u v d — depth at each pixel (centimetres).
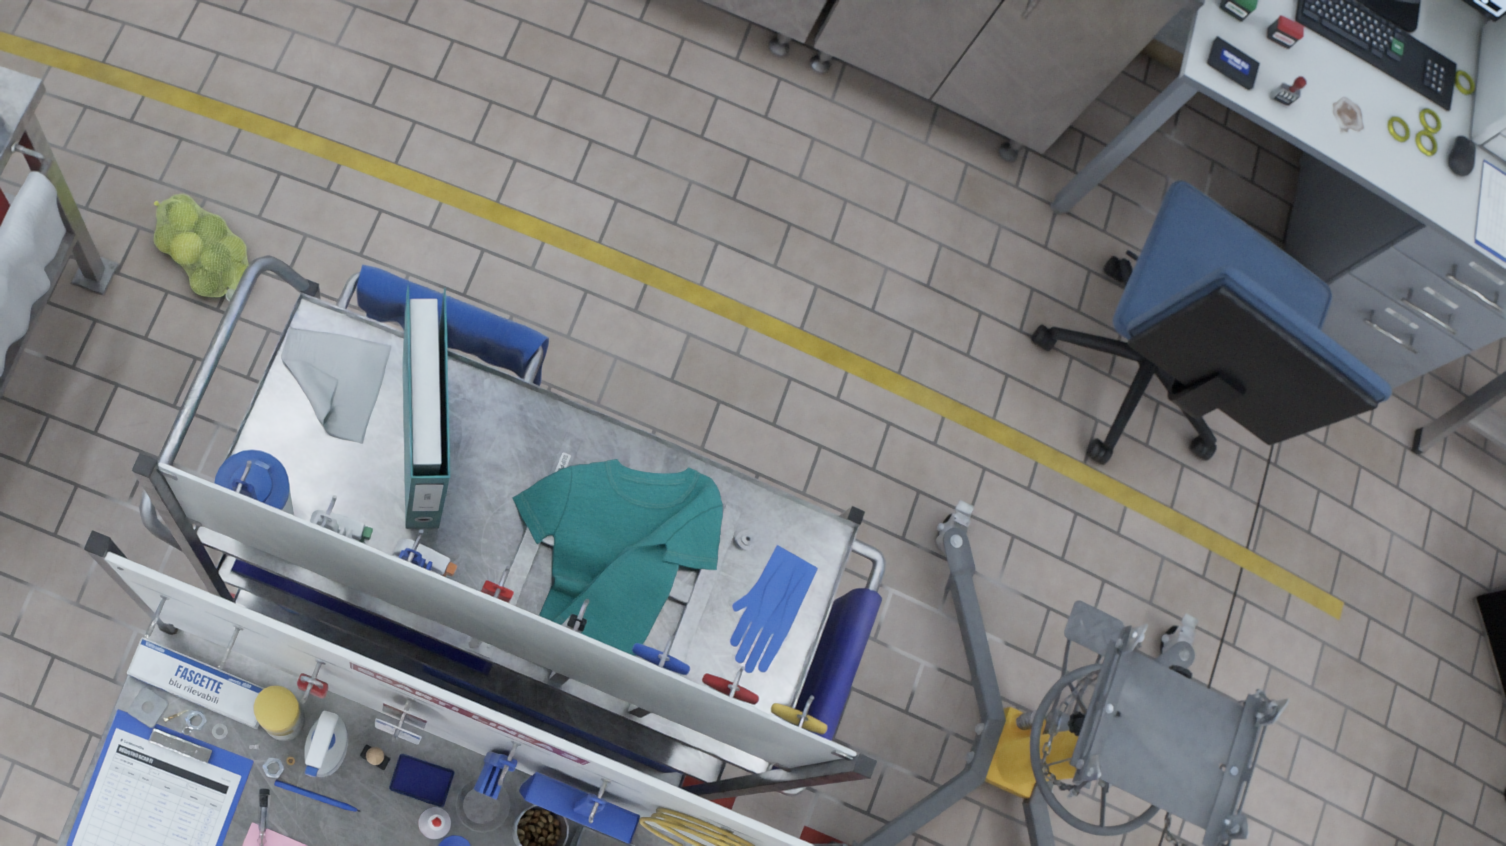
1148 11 241.5
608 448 226.4
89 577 311.9
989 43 275.3
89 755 309.0
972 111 301.3
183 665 215.3
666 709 195.6
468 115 320.1
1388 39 243.2
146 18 322.2
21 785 308.5
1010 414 315.0
